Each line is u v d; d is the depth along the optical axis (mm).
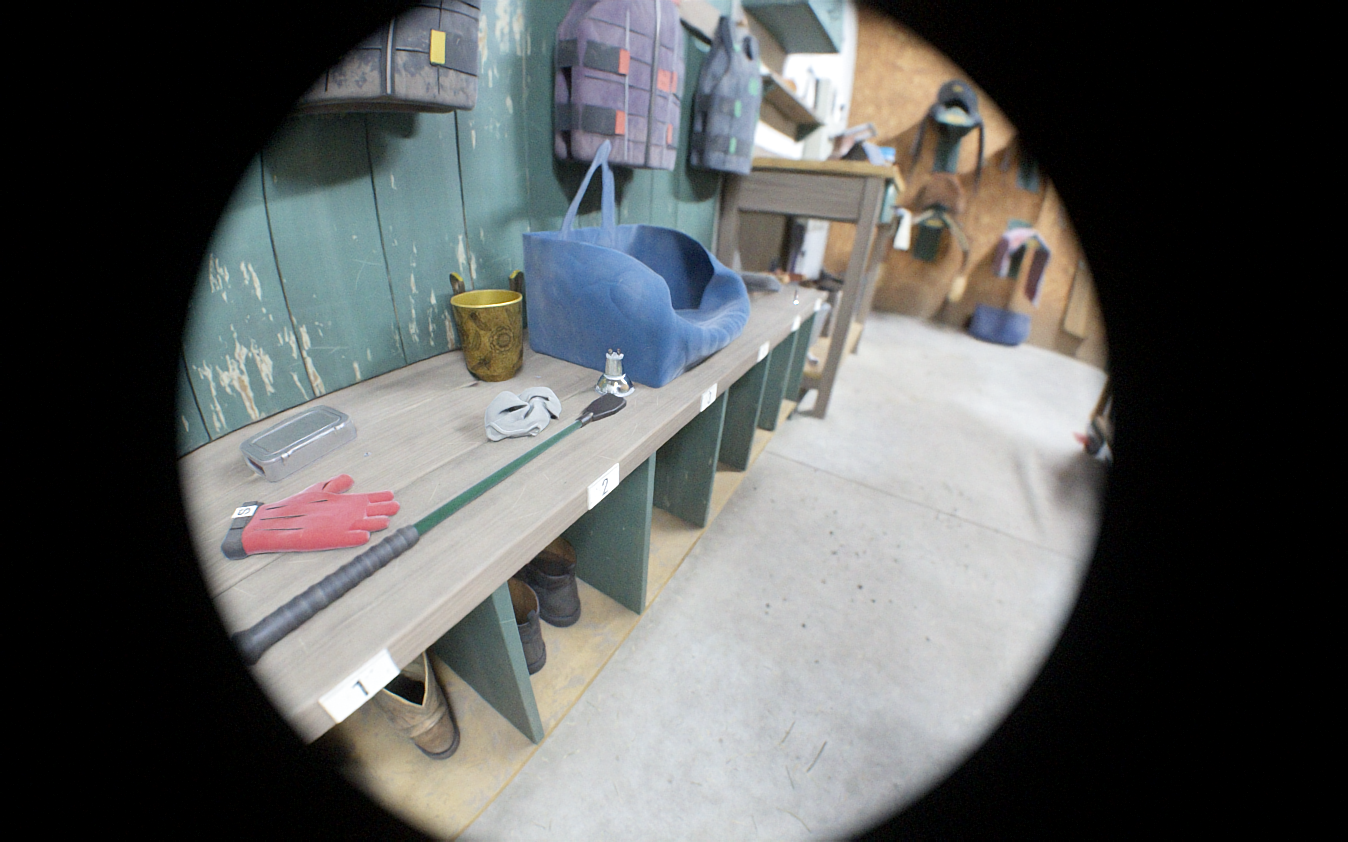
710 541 961
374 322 555
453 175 583
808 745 576
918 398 1726
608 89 640
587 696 641
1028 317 2470
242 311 408
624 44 618
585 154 674
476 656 464
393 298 570
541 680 588
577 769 543
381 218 517
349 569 264
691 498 871
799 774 539
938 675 666
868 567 900
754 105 1077
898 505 1093
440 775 457
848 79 2528
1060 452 1366
